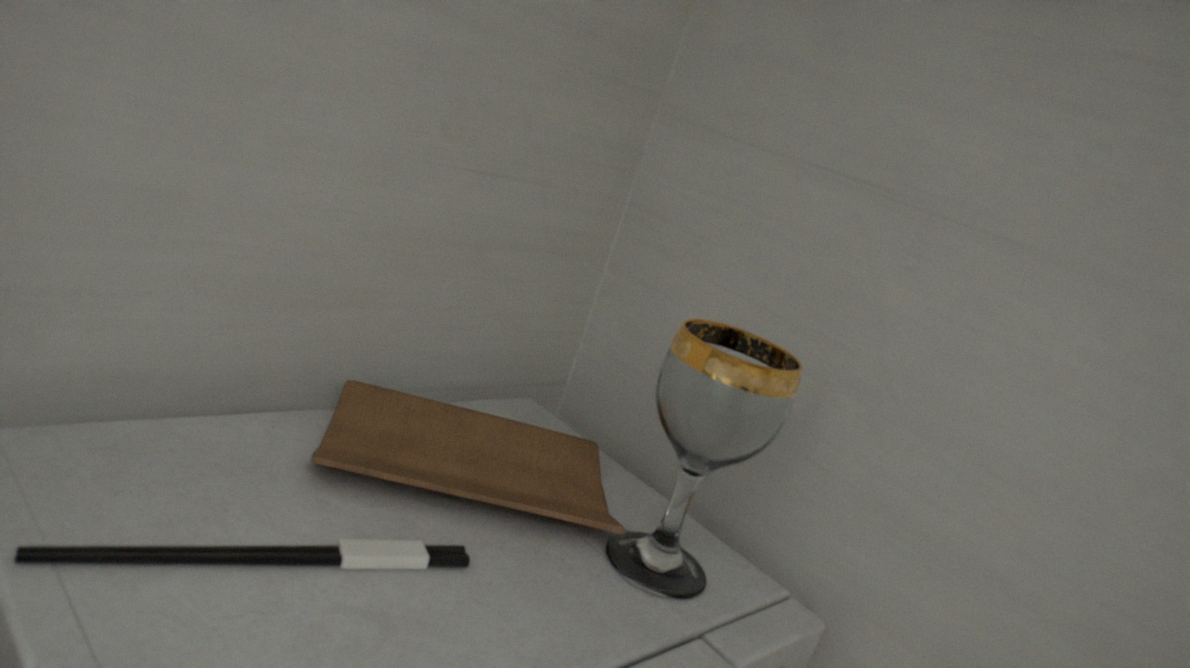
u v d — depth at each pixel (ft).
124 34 1.591
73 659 1.175
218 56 1.718
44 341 1.725
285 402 2.175
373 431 2.044
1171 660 1.714
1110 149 1.795
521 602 1.619
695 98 2.541
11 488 1.465
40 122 1.560
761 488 2.372
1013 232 1.925
